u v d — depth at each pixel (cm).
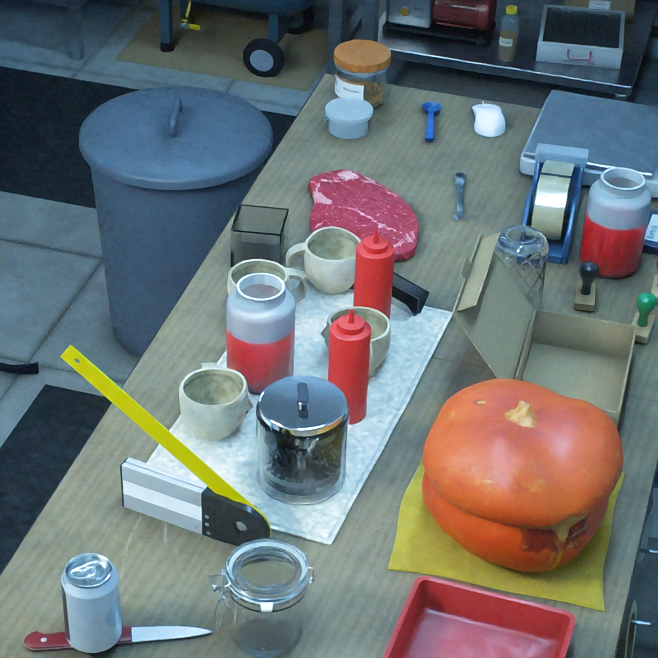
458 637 204.9
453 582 205.9
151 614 206.9
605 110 300.7
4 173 452.4
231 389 234.5
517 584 212.5
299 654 202.4
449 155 296.6
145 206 358.1
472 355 250.5
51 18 527.1
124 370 386.3
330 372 232.1
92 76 497.7
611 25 480.0
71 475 226.8
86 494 223.9
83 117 477.5
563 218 265.8
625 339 248.3
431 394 242.8
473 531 207.0
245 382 230.0
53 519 219.9
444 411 214.4
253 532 213.6
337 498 224.0
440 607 207.7
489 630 205.9
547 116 298.4
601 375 247.0
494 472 201.9
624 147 290.5
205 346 250.5
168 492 216.4
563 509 203.0
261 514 212.4
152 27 523.8
